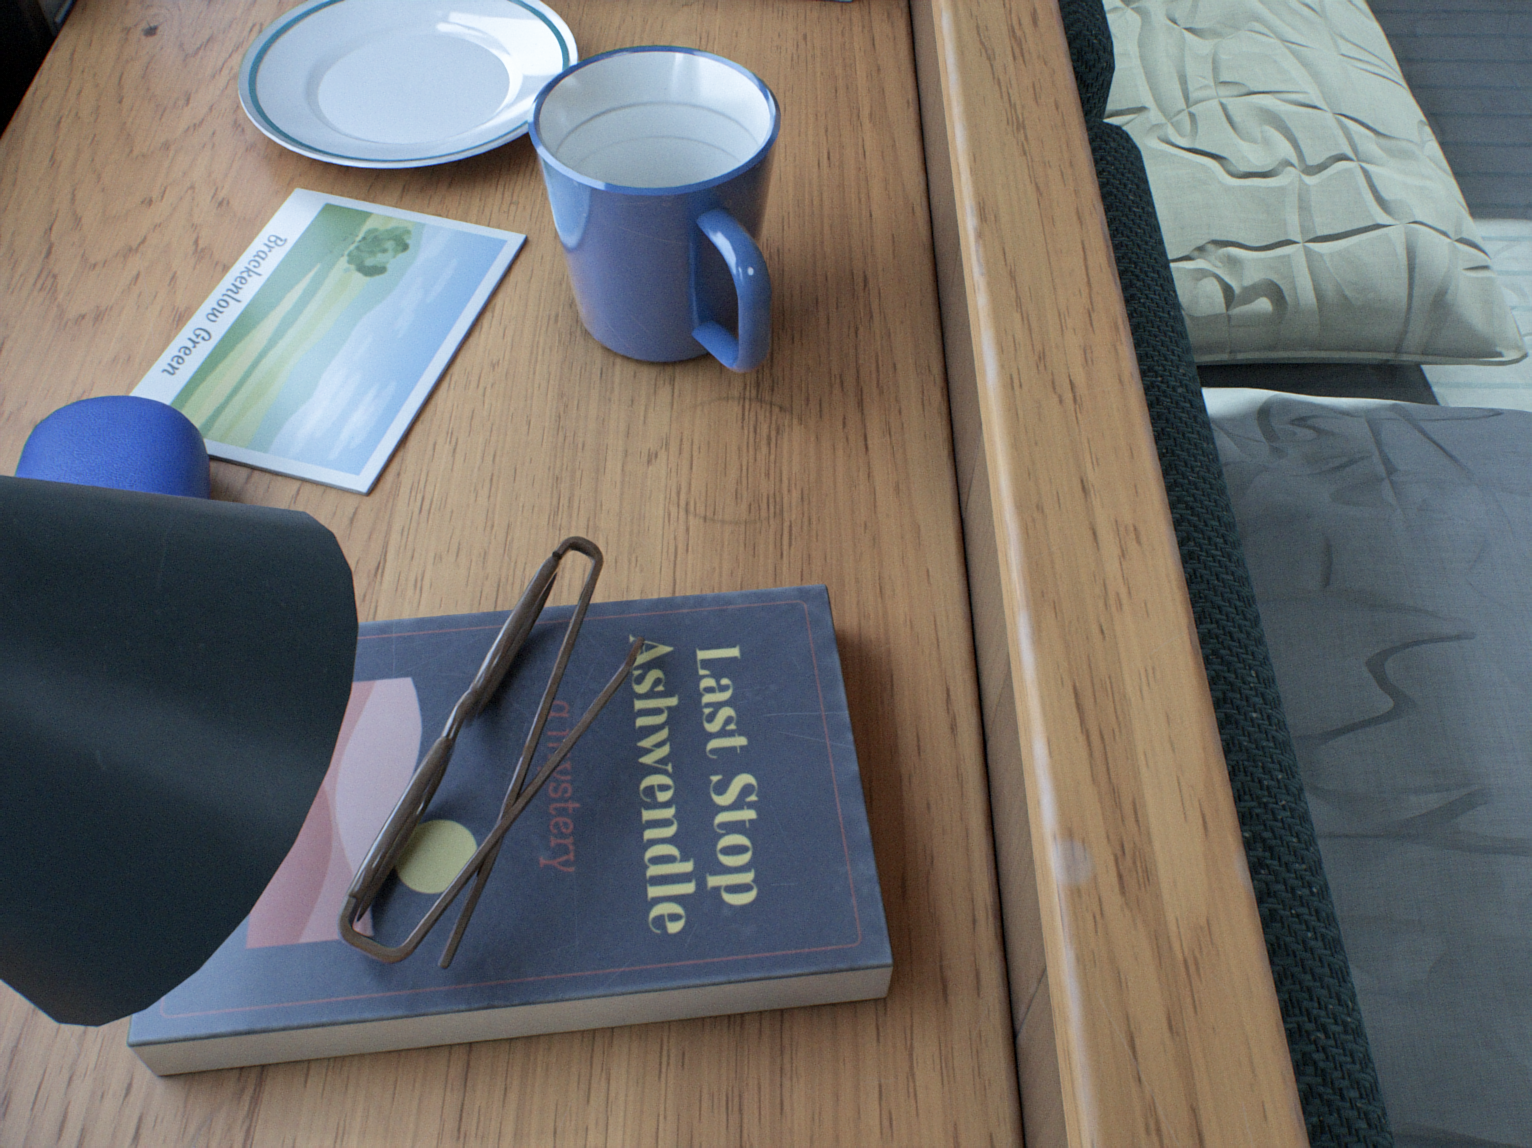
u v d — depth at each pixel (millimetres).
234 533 178
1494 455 667
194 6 698
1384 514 639
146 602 162
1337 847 548
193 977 372
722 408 536
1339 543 627
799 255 591
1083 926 284
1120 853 294
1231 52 850
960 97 459
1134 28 871
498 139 609
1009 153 440
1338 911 535
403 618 474
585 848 397
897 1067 385
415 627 442
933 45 614
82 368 543
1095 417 371
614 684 404
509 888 389
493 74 657
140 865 159
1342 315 774
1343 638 600
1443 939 518
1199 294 770
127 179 614
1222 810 301
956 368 527
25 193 607
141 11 695
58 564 159
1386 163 803
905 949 406
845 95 661
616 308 524
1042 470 360
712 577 487
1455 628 592
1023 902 384
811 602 451
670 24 695
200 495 474
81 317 561
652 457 520
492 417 531
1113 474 359
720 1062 385
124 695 157
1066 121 451
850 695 458
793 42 687
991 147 442
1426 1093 486
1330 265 777
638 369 548
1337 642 600
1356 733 575
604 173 550
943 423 533
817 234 599
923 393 542
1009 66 469
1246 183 791
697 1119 376
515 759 414
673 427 529
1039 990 361
